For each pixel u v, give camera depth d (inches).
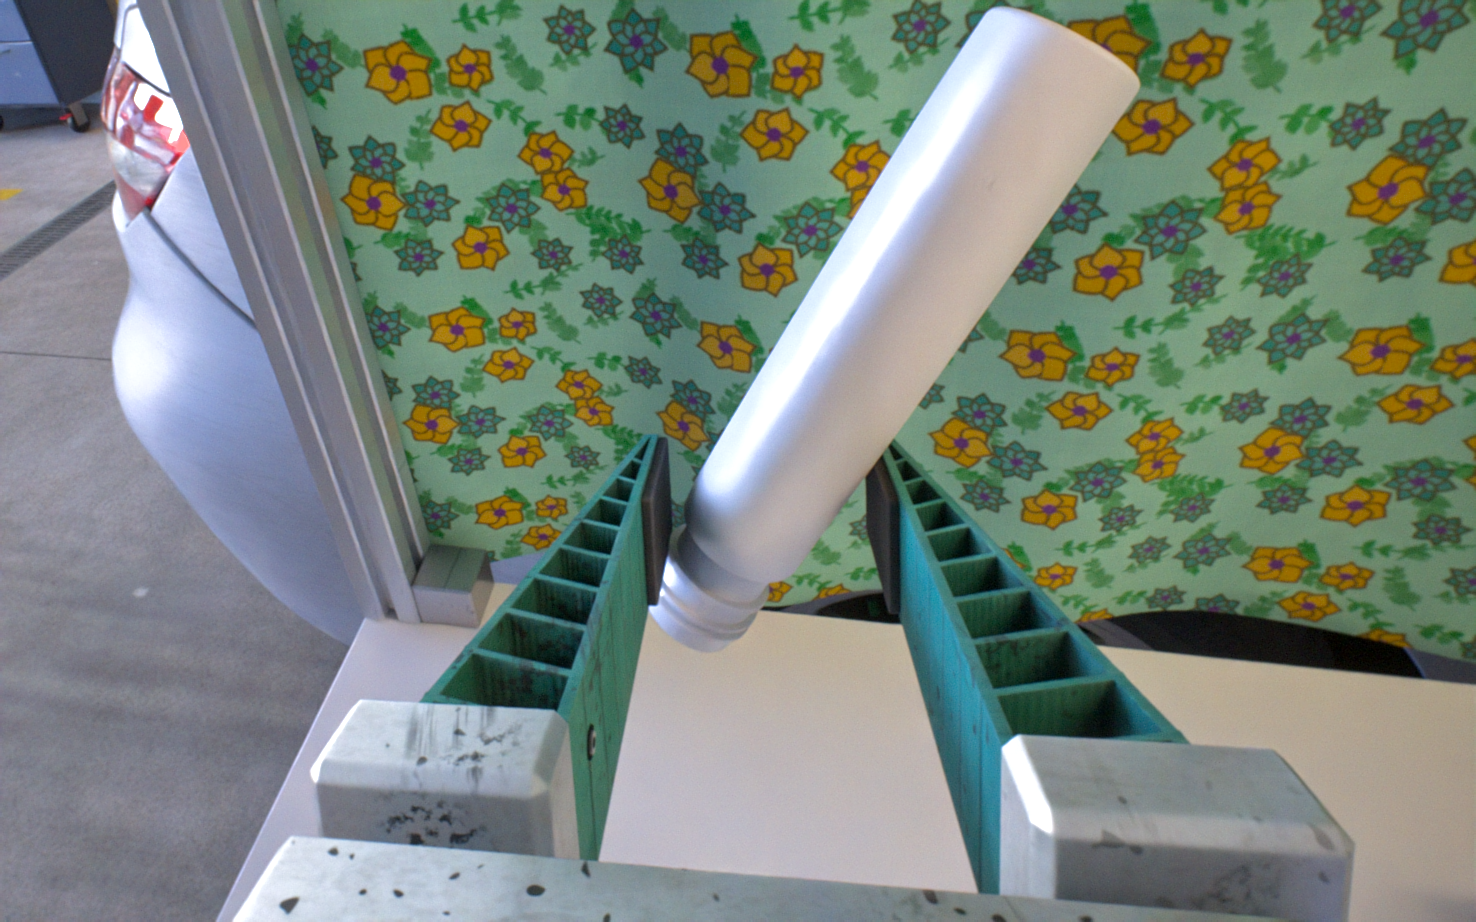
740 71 14.78
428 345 19.50
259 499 36.31
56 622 59.25
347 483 20.11
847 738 18.61
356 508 20.54
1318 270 15.29
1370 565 18.54
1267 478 18.03
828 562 20.95
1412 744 17.48
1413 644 19.11
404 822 3.33
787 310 16.94
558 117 16.70
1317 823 2.81
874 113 14.83
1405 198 14.45
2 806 48.64
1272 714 18.23
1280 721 18.09
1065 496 18.27
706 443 19.67
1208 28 13.07
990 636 4.20
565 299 19.04
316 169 16.71
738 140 15.45
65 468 72.87
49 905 44.04
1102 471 17.79
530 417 20.99
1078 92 4.86
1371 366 16.24
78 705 53.65
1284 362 16.42
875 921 2.63
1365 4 12.75
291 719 51.58
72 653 56.97
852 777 17.91
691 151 16.10
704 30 14.76
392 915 2.77
